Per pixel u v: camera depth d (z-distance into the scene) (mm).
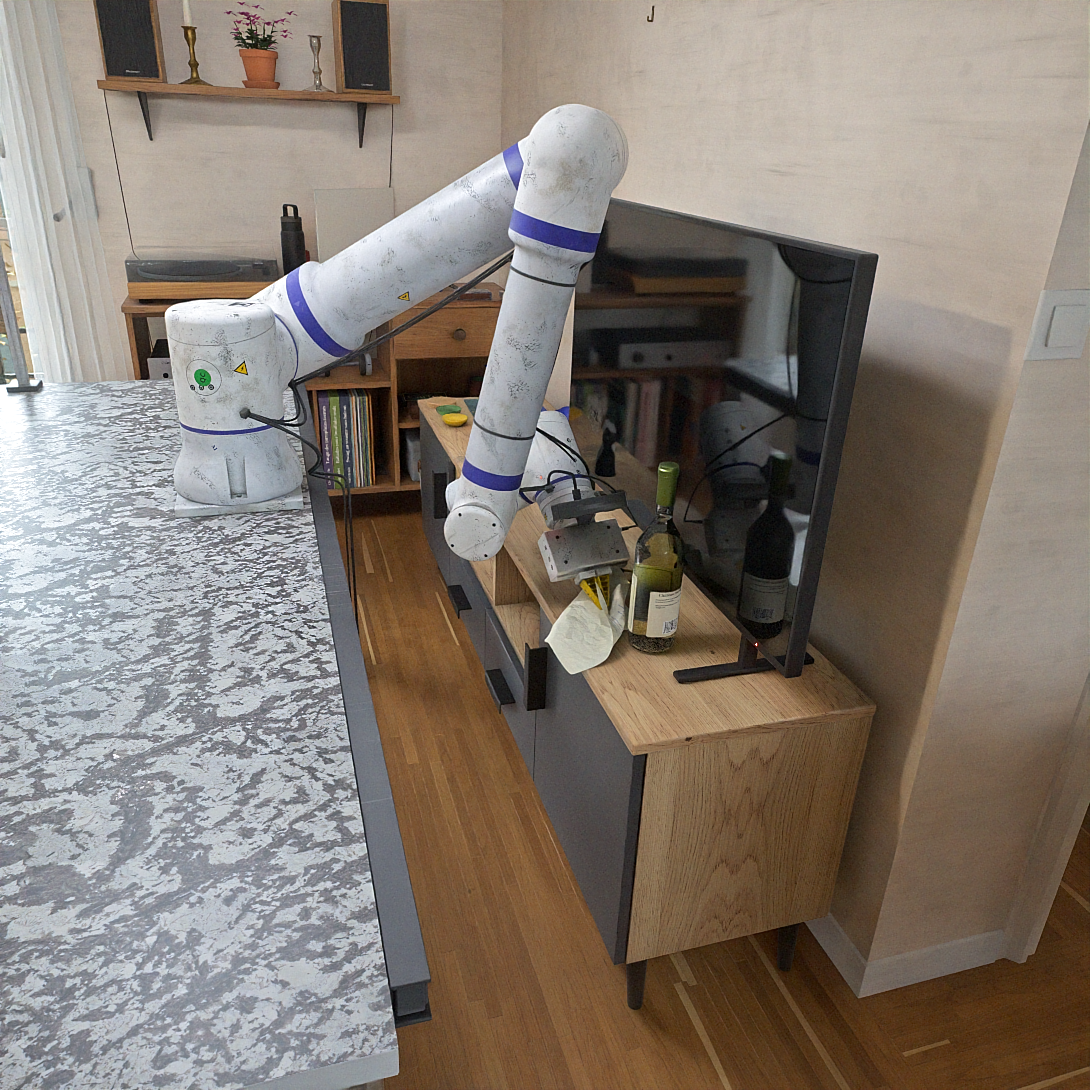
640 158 2022
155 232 2912
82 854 751
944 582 1215
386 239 1410
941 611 1225
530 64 2714
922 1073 1376
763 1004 1473
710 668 1350
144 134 2793
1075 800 1417
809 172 1420
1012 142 1042
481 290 2925
